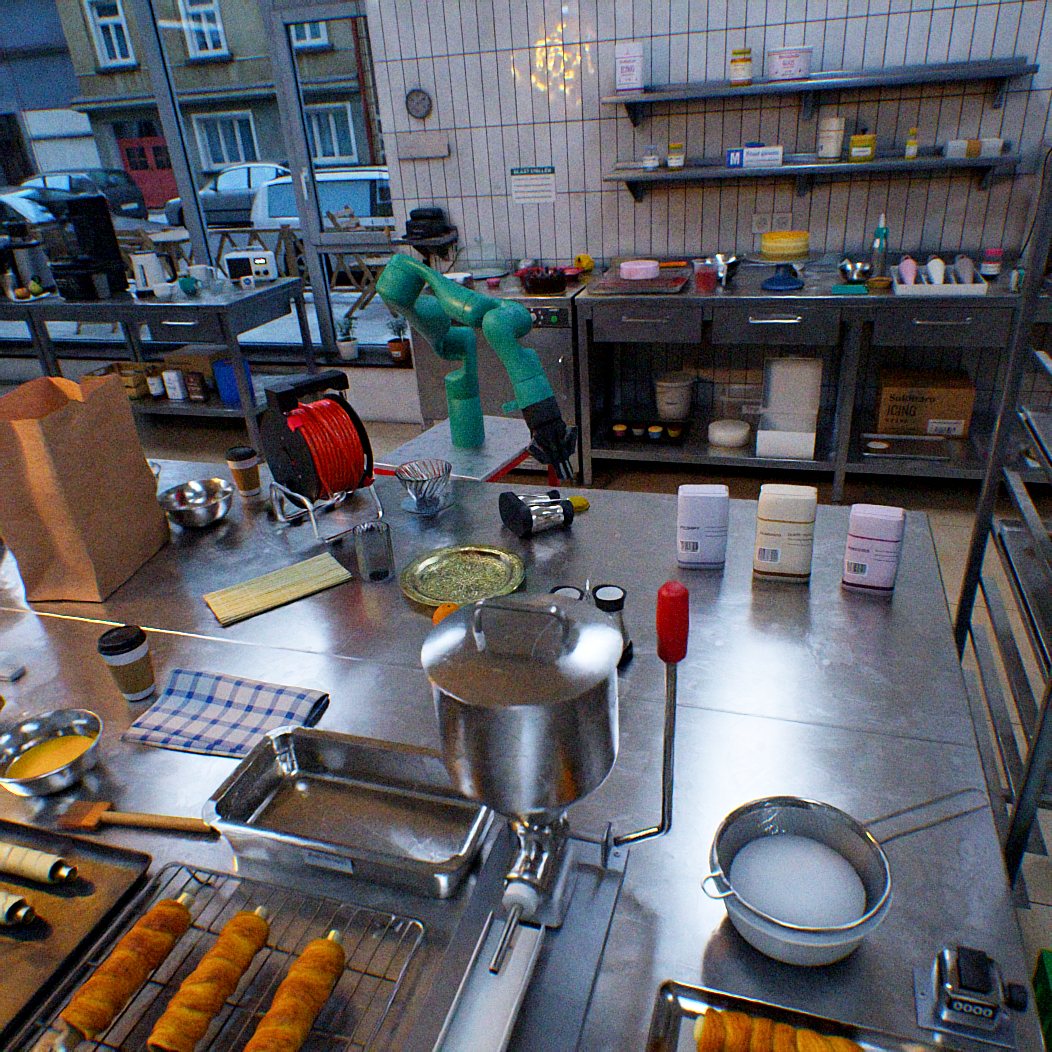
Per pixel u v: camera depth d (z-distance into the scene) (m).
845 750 1.061
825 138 3.394
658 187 3.809
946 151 3.242
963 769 1.018
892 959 0.803
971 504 3.506
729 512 1.689
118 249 4.504
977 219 3.489
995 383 3.755
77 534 1.464
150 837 1.007
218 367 4.391
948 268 3.330
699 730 1.113
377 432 4.805
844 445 3.397
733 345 4.031
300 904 0.906
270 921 0.889
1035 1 3.116
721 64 3.514
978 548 1.627
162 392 4.600
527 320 1.684
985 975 0.719
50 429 1.386
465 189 4.080
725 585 1.438
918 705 1.128
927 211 3.531
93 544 1.490
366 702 1.214
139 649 1.219
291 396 1.560
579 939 0.834
